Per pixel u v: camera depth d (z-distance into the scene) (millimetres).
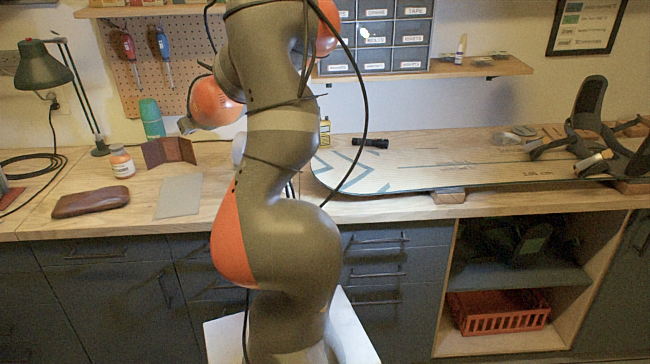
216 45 1526
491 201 1313
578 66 1656
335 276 756
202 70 1573
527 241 1524
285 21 711
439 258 1430
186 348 1627
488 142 1650
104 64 1568
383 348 1684
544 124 1774
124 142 1744
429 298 1536
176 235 1324
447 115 1745
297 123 719
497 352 1766
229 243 717
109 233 1277
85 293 1443
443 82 1667
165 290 1399
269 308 824
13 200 1390
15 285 1408
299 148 727
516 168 1370
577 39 1591
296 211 727
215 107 1026
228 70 881
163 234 1320
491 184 1306
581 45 1604
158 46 1474
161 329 1561
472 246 1756
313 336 823
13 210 1340
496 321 1878
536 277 1597
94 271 1390
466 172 1359
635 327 1685
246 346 933
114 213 1320
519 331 1831
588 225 1585
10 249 1324
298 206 740
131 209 1336
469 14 1531
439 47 1591
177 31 1494
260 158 718
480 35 1574
